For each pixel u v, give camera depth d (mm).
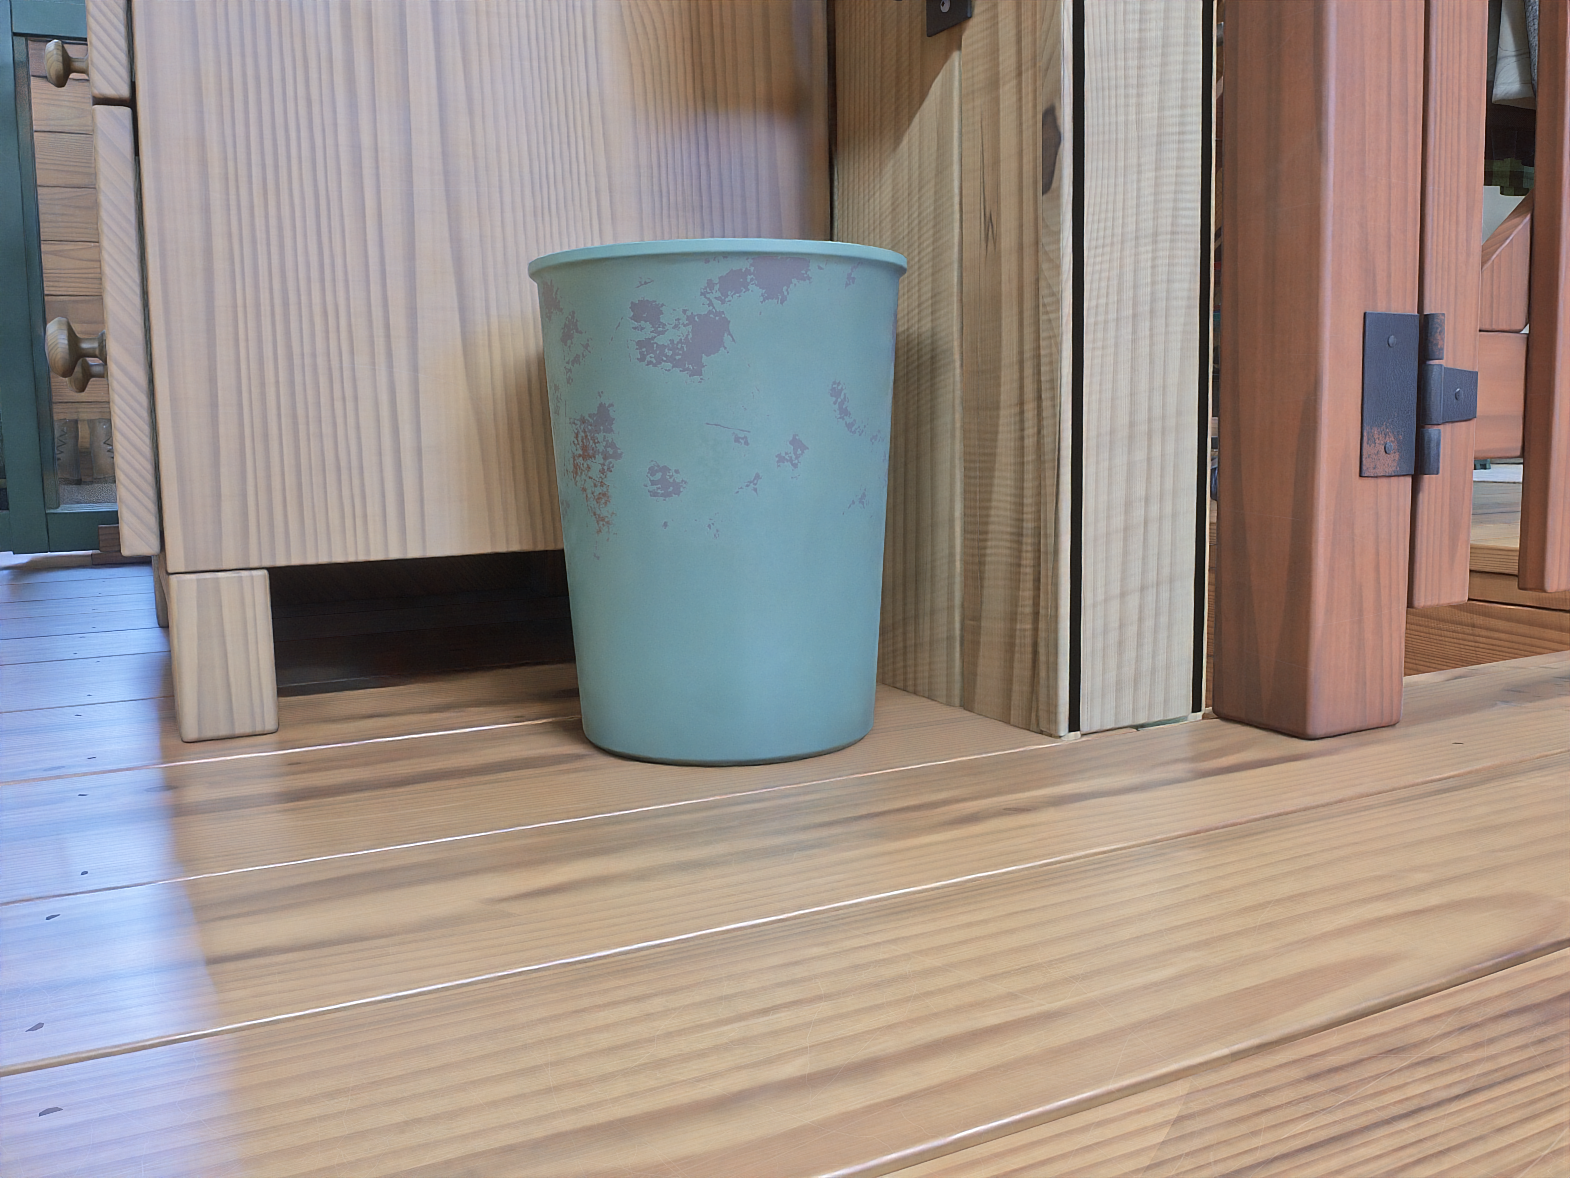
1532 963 377
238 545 679
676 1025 351
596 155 744
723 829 522
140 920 430
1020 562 677
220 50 650
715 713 609
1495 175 2041
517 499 744
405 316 706
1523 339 714
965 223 698
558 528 757
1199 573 688
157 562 1084
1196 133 657
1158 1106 304
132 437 658
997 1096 310
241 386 672
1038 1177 276
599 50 739
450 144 707
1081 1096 310
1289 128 623
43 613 1200
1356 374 627
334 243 685
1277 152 631
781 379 586
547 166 732
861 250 594
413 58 693
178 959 398
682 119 765
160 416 656
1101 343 643
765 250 570
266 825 537
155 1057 335
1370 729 664
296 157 672
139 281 653
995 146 669
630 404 591
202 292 659
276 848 506
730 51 774
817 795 567
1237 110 651
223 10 649
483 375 728
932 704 747
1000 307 676
